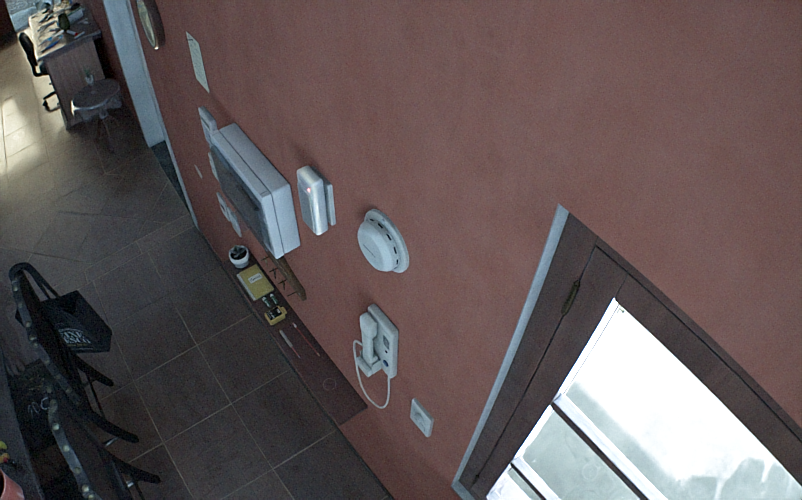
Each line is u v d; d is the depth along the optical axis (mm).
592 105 448
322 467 2408
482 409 970
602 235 515
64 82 3918
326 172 1056
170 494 2276
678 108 371
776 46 270
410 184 800
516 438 977
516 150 567
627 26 372
